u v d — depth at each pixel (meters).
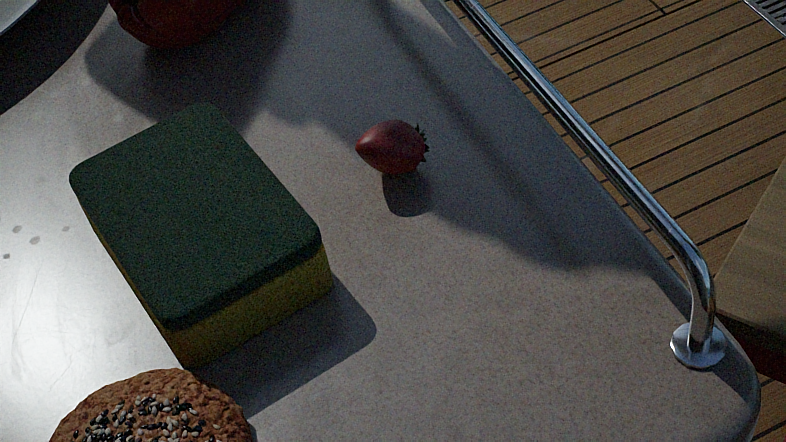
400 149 0.438
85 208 0.424
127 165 0.434
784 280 0.556
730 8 1.858
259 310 0.403
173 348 0.399
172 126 0.445
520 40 1.869
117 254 0.405
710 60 1.783
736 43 1.801
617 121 1.720
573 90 1.776
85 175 0.433
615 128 1.711
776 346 0.543
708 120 1.698
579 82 1.786
